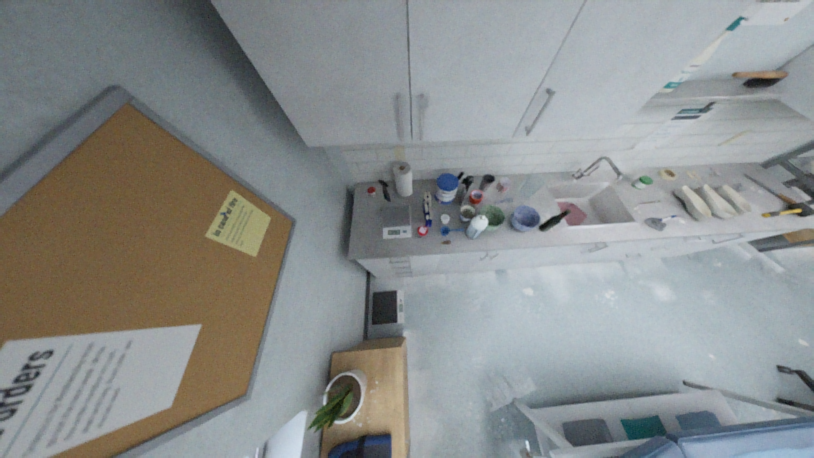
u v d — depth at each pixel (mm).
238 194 514
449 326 1734
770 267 2022
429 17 415
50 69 258
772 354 1658
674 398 1346
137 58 343
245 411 507
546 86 566
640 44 488
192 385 384
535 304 1828
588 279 1944
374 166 1223
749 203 1309
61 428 243
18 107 235
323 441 835
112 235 294
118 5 324
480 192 1271
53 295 244
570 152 1241
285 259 677
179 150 388
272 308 602
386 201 1288
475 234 1096
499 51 479
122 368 295
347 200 1427
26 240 229
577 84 567
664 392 1530
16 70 235
